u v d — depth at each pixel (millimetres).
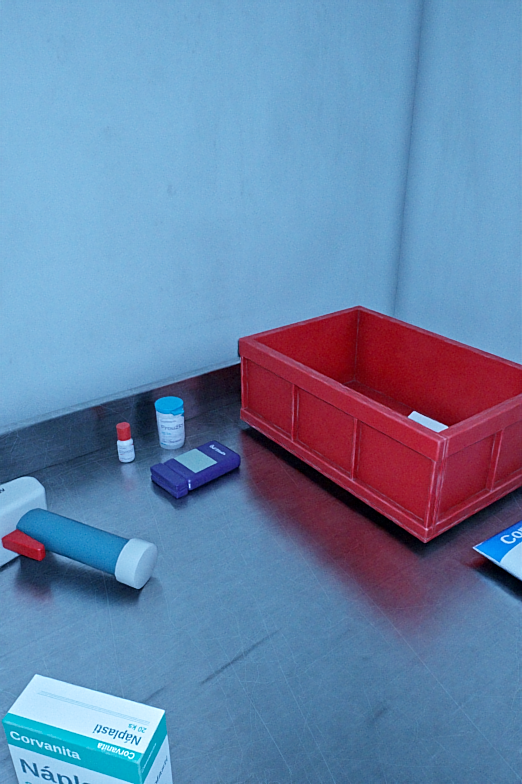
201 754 419
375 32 822
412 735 431
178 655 491
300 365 685
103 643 501
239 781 403
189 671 478
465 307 932
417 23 859
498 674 475
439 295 964
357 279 967
